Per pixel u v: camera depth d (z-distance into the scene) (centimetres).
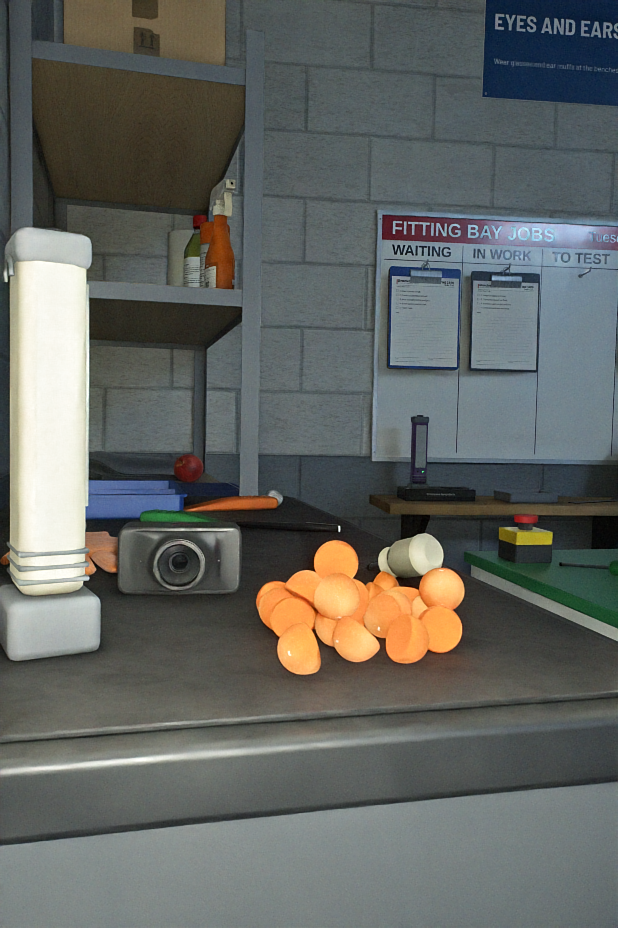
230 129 172.7
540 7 249.9
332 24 242.9
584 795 38.8
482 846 37.6
